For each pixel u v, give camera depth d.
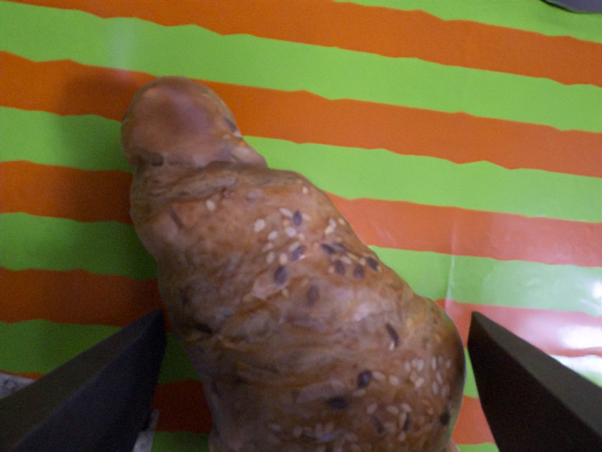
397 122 0.150
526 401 0.095
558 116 0.156
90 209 0.138
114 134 0.139
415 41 0.150
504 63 0.154
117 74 0.139
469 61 0.153
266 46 0.145
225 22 0.143
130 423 0.107
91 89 0.138
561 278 0.157
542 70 0.156
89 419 0.092
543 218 0.156
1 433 0.076
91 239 0.138
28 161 0.136
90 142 0.138
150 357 0.115
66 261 0.137
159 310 0.123
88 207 0.138
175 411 0.141
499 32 0.154
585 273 0.158
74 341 0.137
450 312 0.152
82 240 0.138
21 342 0.135
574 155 0.157
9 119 0.135
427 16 0.151
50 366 0.137
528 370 0.094
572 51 0.157
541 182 0.155
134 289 0.140
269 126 0.145
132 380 0.107
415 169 0.150
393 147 0.149
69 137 0.137
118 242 0.139
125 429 0.105
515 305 0.154
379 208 0.149
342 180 0.148
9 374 0.135
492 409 0.109
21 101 0.136
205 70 0.142
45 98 0.137
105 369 0.096
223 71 0.143
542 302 0.156
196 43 0.142
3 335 0.135
